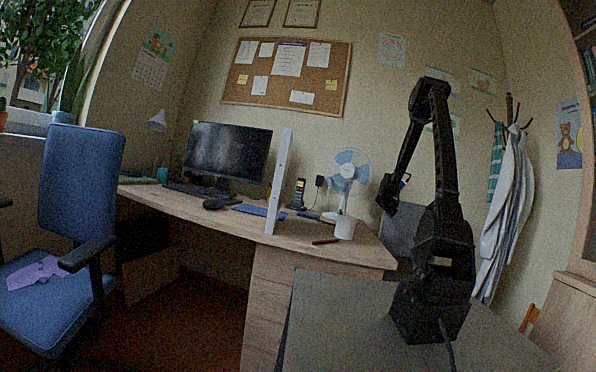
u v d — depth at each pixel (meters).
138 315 0.882
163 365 0.639
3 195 0.344
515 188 0.759
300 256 0.642
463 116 1.198
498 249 0.796
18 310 0.178
